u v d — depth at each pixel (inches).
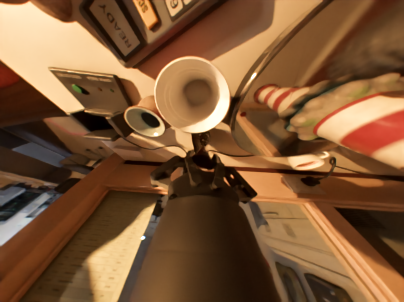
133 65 4.94
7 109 9.60
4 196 102.19
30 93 10.67
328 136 4.35
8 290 6.79
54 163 92.55
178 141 10.99
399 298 6.81
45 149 70.32
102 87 6.17
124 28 3.80
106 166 14.98
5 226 109.72
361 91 3.47
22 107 10.37
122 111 7.41
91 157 76.16
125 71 5.83
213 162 6.79
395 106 2.93
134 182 12.86
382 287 7.32
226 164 14.80
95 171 14.17
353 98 3.65
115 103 7.04
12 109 9.87
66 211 9.95
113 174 13.86
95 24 3.77
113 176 13.58
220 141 10.51
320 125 4.47
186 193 3.35
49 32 4.72
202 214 2.01
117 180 13.07
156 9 3.43
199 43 4.69
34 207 126.49
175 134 10.08
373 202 11.20
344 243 9.32
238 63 5.19
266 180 13.40
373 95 3.41
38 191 65.12
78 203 10.59
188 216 2.01
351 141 3.63
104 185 13.22
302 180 12.89
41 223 9.12
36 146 67.55
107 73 5.72
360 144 3.42
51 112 12.83
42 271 8.05
